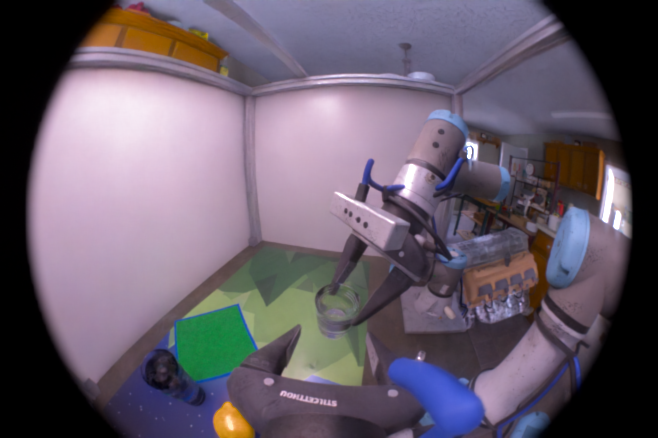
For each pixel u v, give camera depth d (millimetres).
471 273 940
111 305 186
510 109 1572
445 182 164
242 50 1205
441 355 318
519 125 1953
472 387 92
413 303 501
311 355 356
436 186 170
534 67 452
